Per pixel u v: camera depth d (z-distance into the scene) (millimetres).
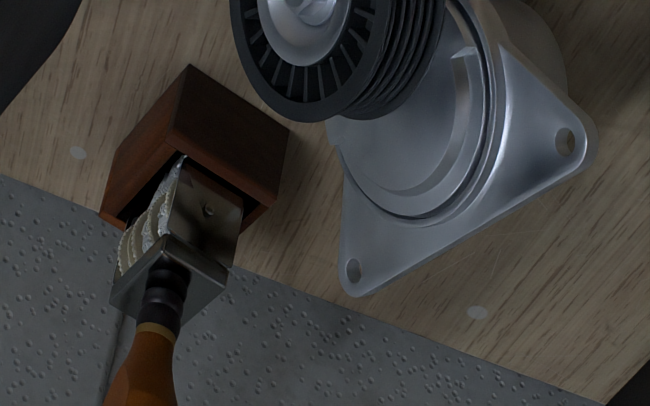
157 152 395
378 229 347
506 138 314
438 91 317
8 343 457
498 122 312
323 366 501
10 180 489
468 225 325
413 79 321
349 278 357
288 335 502
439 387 516
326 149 424
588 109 390
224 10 384
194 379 478
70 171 455
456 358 526
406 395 509
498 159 316
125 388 366
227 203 399
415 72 320
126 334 481
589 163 302
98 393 461
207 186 397
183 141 389
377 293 480
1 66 105
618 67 374
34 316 466
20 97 429
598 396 510
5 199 484
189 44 397
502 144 315
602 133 397
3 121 440
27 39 110
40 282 473
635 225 427
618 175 410
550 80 310
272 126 415
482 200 321
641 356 484
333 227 454
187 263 381
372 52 302
